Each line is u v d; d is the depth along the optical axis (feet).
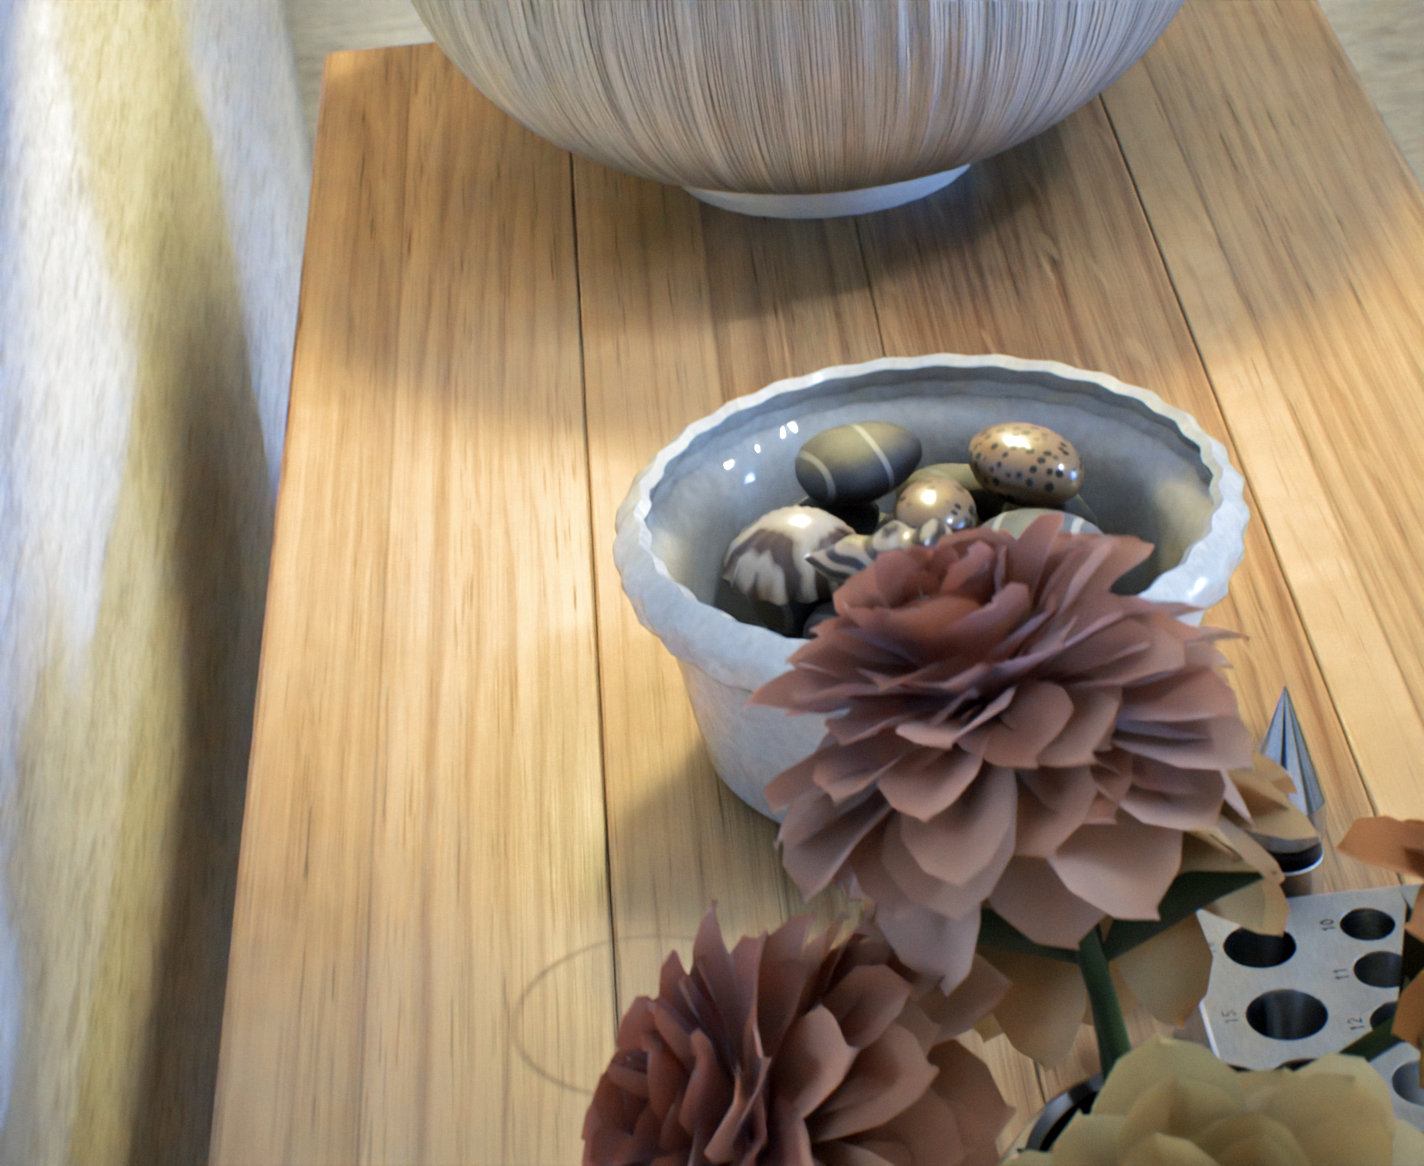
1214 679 1.500
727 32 2.893
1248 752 1.490
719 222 3.253
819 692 1.517
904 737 1.483
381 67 3.648
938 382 2.581
